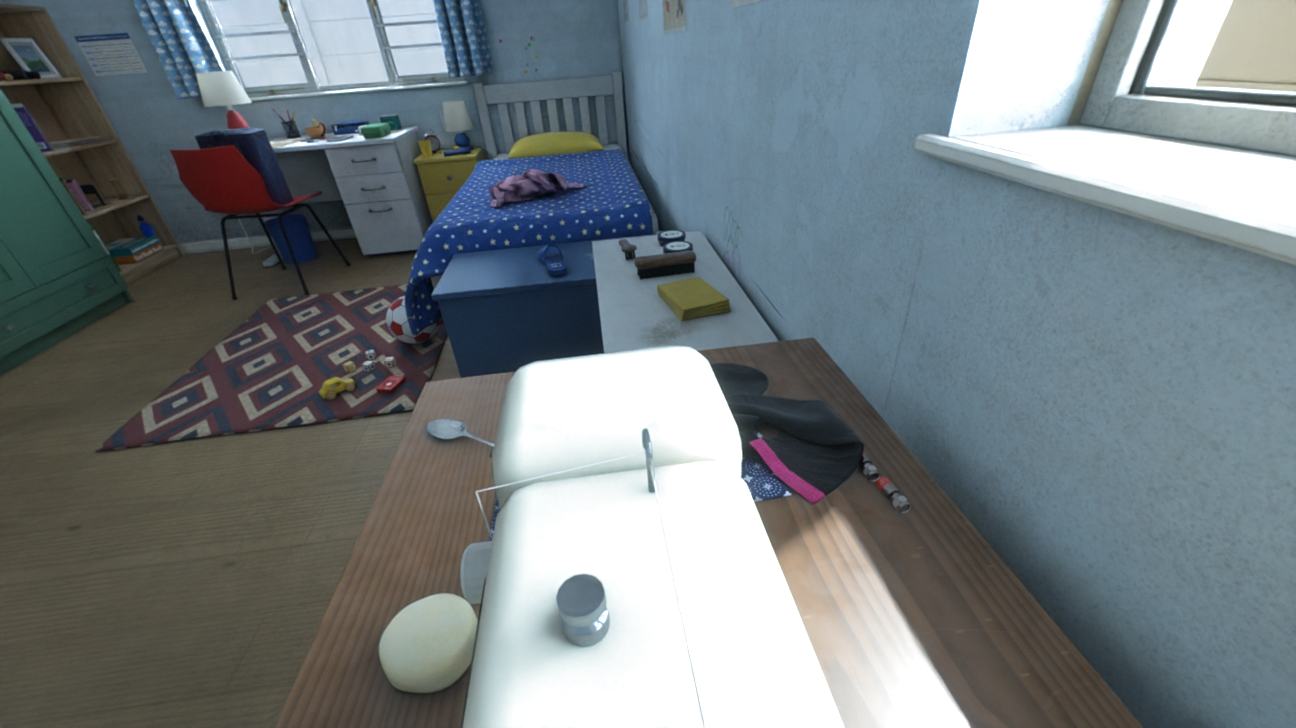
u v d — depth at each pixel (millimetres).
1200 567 305
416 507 462
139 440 1838
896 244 572
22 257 2449
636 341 979
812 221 783
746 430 507
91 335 2655
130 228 3600
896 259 576
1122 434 342
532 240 2023
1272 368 261
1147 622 340
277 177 2839
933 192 501
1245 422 275
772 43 855
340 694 329
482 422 563
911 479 453
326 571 1320
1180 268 296
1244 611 285
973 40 432
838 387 576
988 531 480
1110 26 439
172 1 2924
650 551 152
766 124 927
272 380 2136
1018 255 409
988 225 436
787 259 904
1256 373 267
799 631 135
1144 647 344
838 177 686
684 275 1240
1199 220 269
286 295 2956
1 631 1233
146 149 3416
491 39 3324
